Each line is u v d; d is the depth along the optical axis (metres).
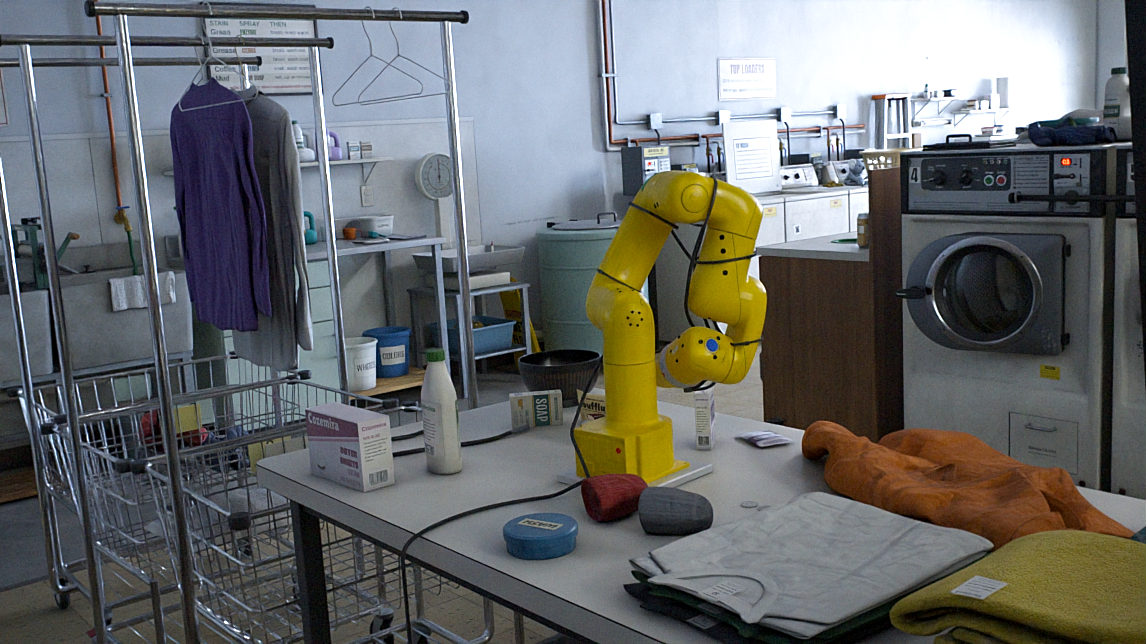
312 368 5.627
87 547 2.813
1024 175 3.364
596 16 7.347
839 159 9.045
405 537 1.604
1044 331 3.346
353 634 3.312
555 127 7.215
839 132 8.951
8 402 5.317
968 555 1.250
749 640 1.170
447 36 2.655
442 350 1.845
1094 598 0.965
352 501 1.741
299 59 6.077
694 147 8.012
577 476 1.757
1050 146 3.385
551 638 2.148
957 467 1.612
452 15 2.658
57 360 4.948
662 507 1.498
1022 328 3.376
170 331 5.141
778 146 8.572
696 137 7.959
